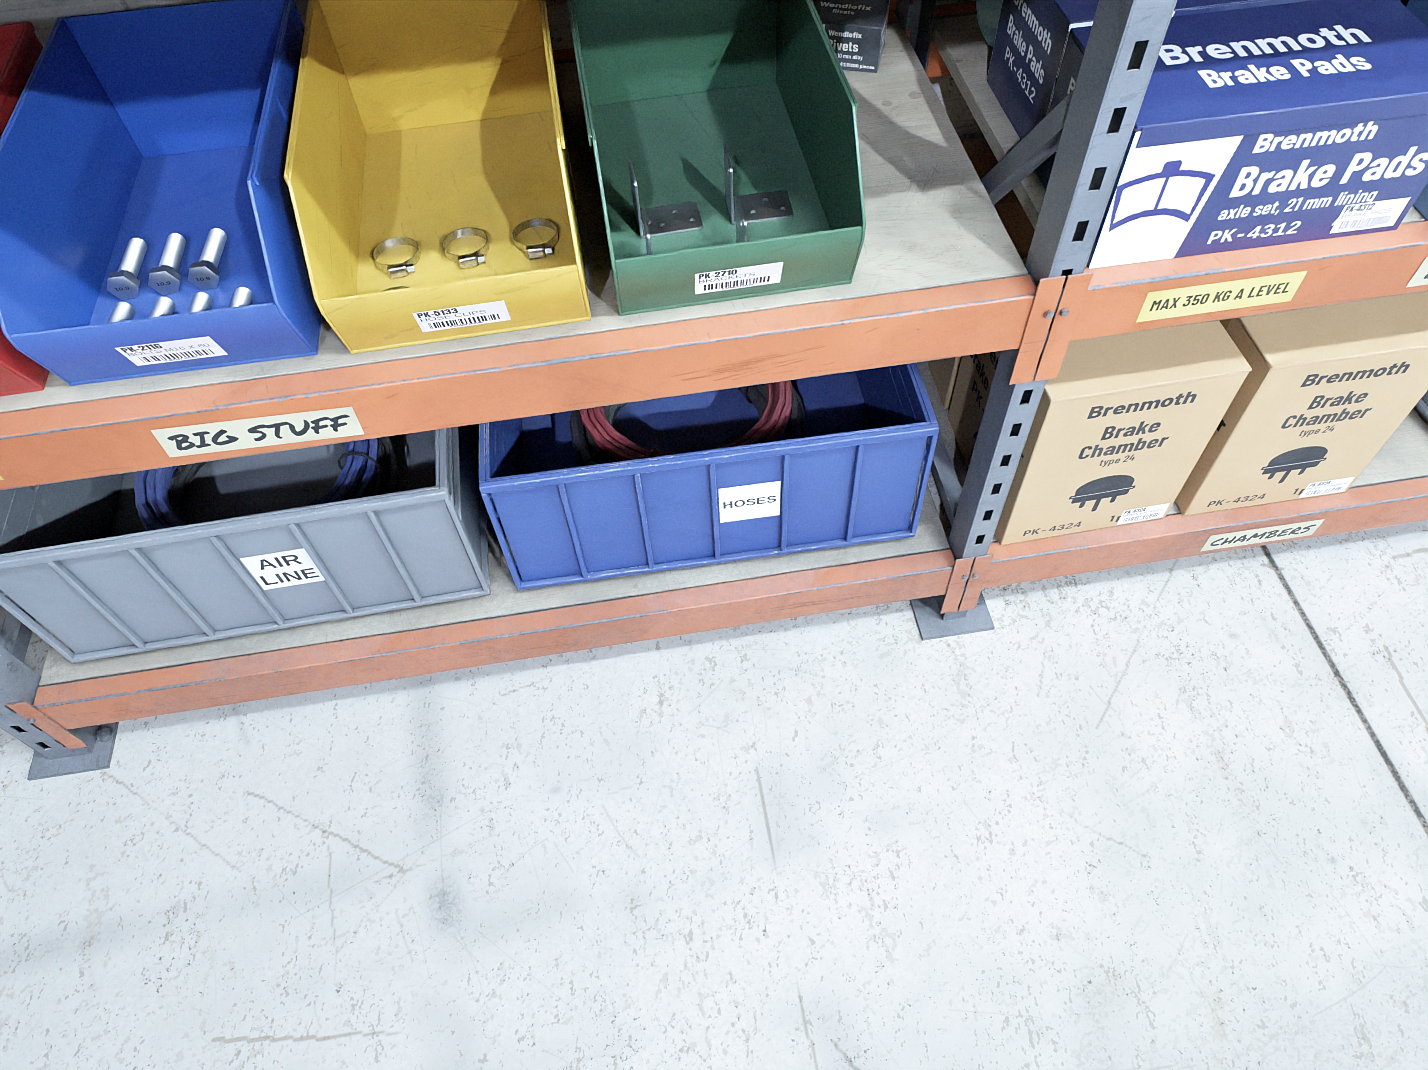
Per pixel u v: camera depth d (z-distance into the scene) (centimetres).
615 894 114.7
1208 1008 105.6
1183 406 106.7
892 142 100.2
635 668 131.6
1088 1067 102.9
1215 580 136.1
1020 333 90.0
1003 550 123.6
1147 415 106.9
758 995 108.0
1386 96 77.8
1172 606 134.0
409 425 87.5
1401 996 105.6
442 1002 108.7
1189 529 124.4
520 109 104.2
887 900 113.3
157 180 100.3
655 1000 108.1
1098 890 113.0
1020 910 112.1
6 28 90.6
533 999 108.6
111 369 82.9
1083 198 78.5
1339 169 83.0
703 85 105.3
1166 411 106.9
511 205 95.8
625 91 104.4
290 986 110.3
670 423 136.2
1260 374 105.8
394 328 82.6
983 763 122.2
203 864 118.5
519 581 120.0
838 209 87.7
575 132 103.3
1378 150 81.9
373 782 123.7
